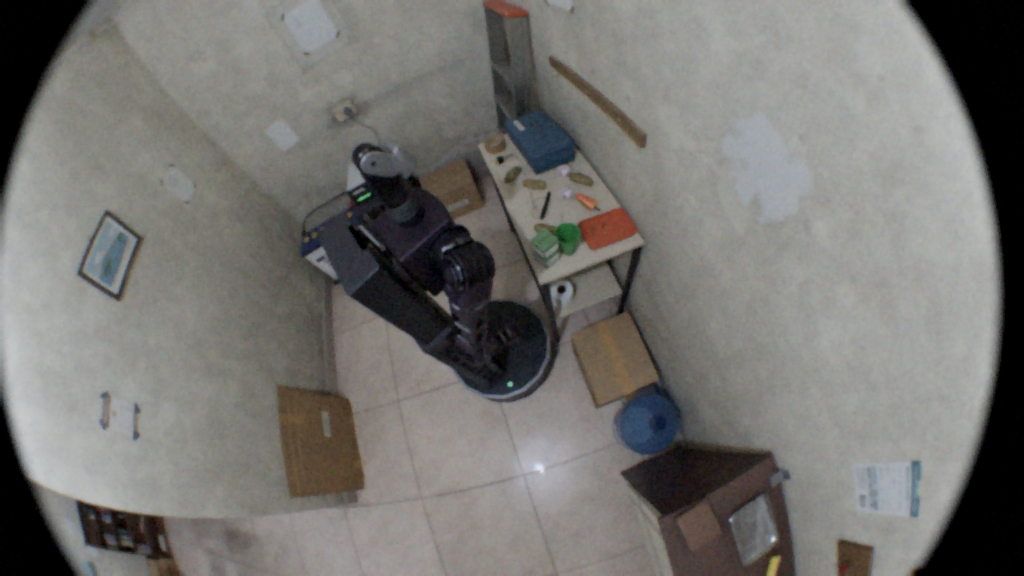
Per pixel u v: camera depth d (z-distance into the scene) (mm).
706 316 772
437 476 1551
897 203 129
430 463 1592
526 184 1207
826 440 325
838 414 297
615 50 616
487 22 1227
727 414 762
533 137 1215
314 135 1597
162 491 495
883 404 184
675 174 670
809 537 315
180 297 929
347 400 1855
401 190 594
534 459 1482
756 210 437
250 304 1407
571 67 916
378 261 598
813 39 141
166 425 658
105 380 429
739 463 614
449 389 1752
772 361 504
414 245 644
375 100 1561
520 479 1453
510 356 1494
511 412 1616
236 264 1367
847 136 176
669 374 1218
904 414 132
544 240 968
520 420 1587
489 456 1541
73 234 325
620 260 1385
